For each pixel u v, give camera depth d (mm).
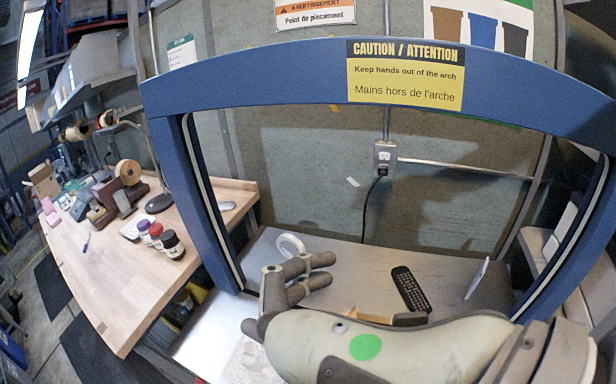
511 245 703
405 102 228
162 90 330
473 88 190
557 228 419
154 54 773
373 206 847
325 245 824
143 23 716
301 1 543
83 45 568
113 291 495
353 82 236
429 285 624
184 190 449
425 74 204
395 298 605
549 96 149
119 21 3190
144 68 860
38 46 2130
